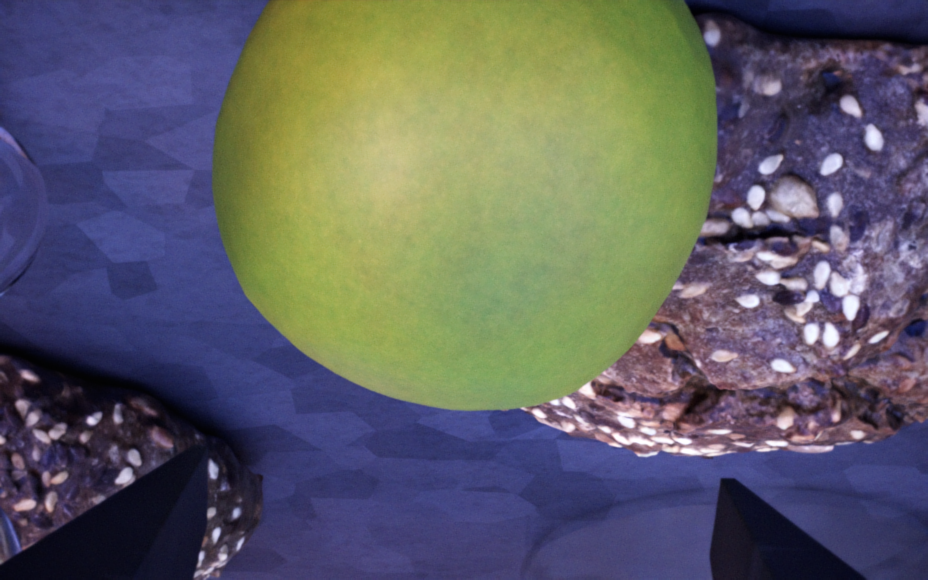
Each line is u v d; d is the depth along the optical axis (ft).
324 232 0.957
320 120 0.949
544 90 0.937
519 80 0.936
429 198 0.940
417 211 0.942
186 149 1.269
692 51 0.986
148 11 1.139
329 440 1.669
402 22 0.943
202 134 1.253
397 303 0.960
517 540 1.872
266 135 0.969
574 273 0.960
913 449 1.687
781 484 1.754
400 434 1.658
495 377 0.989
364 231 0.949
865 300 1.188
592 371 1.020
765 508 0.782
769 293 1.189
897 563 1.875
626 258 0.971
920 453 1.695
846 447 1.683
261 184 0.973
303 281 0.975
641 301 0.998
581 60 0.942
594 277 0.966
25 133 1.252
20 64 1.185
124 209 1.334
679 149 0.974
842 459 1.706
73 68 1.189
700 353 1.213
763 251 1.163
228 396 1.593
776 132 1.145
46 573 0.698
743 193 1.153
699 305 1.192
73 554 0.712
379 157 0.941
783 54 1.139
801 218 1.164
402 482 1.749
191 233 1.363
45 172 1.293
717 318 1.197
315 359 1.018
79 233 1.363
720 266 1.173
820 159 1.157
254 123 0.977
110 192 1.315
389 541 1.874
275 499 1.783
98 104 1.223
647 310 1.011
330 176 0.949
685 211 0.989
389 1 0.949
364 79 0.942
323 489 1.762
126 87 1.207
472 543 1.879
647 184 0.962
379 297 0.961
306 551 1.897
